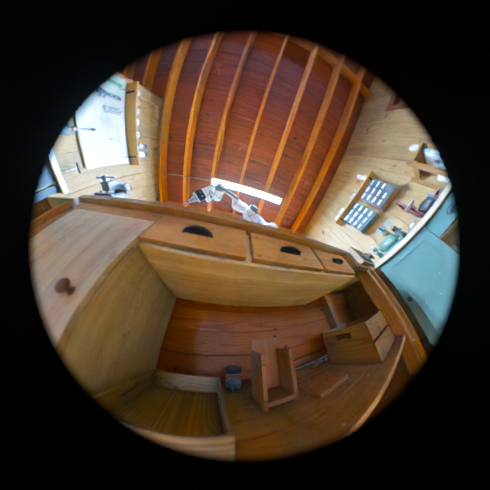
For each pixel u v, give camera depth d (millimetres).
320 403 104
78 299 62
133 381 100
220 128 914
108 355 82
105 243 154
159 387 160
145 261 252
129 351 145
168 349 367
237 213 1863
